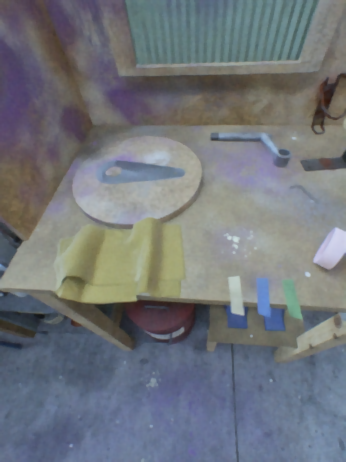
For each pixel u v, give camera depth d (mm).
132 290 404
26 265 444
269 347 1094
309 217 482
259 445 906
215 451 901
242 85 605
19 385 1055
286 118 666
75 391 1029
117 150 599
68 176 592
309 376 1024
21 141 453
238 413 960
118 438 934
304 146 621
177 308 847
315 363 1050
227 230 471
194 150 632
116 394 1014
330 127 667
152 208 477
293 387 1003
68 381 1051
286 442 909
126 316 1206
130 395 1010
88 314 657
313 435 919
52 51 537
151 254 407
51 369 1082
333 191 521
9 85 425
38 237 482
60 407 1000
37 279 426
